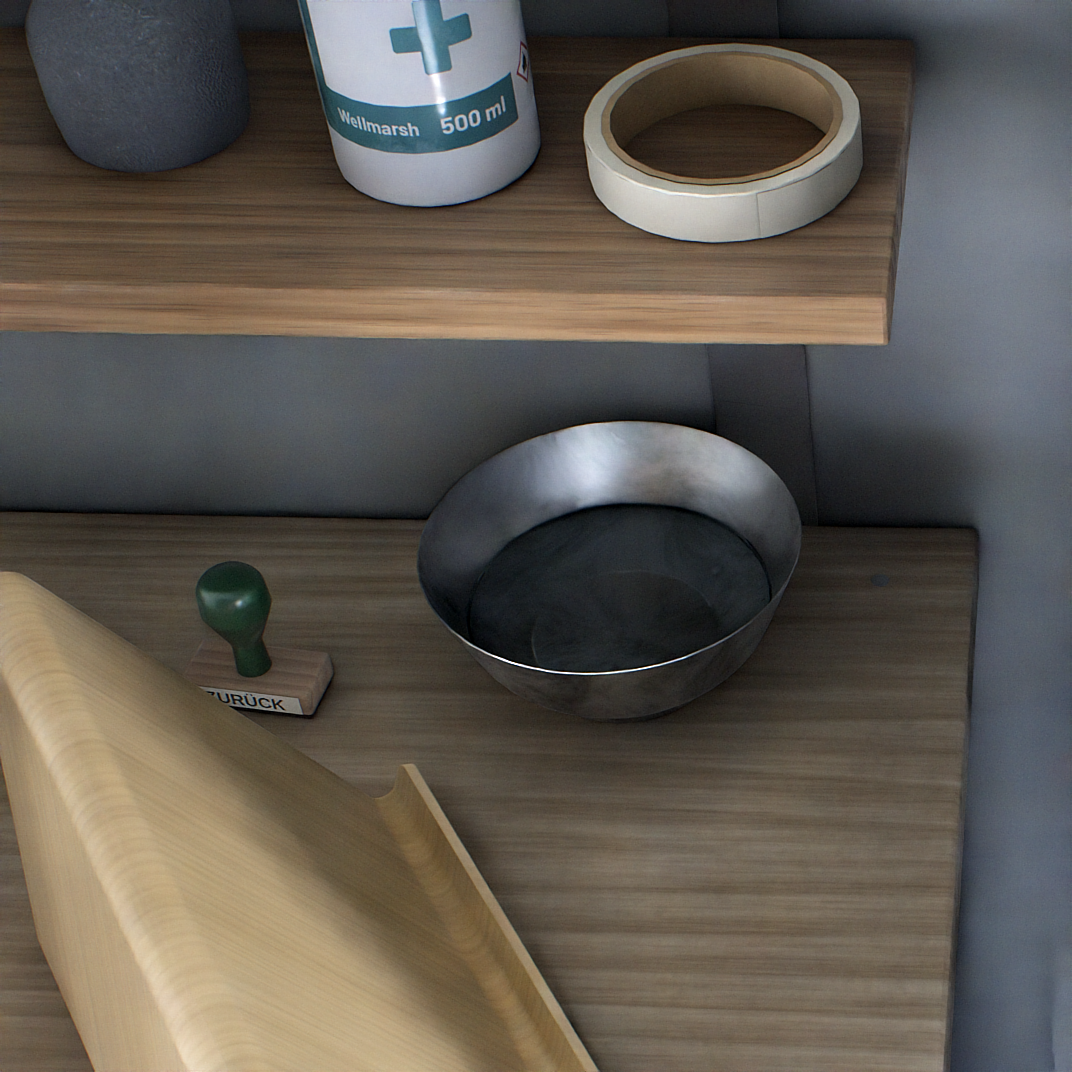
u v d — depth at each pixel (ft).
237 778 2.848
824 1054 2.970
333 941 2.707
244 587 3.234
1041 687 3.861
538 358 3.450
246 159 2.905
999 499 3.595
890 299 2.754
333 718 3.363
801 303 2.719
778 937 3.093
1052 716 3.905
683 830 3.216
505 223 2.813
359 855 3.010
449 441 3.562
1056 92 3.122
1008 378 3.440
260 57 3.052
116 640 2.860
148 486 3.647
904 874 3.159
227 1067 2.290
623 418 3.519
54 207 2.844
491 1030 2.930
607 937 3.098
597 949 3.085
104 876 2.468
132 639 3.474
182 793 2.662
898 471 3.566
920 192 3.234
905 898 3.132
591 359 3.448
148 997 2.406
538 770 3.292
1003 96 3.129
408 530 3.619
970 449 3.532
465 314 2.749
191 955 2.381
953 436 3.516
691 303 2.725
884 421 3.502
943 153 3.191
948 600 3.500
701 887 3.150
